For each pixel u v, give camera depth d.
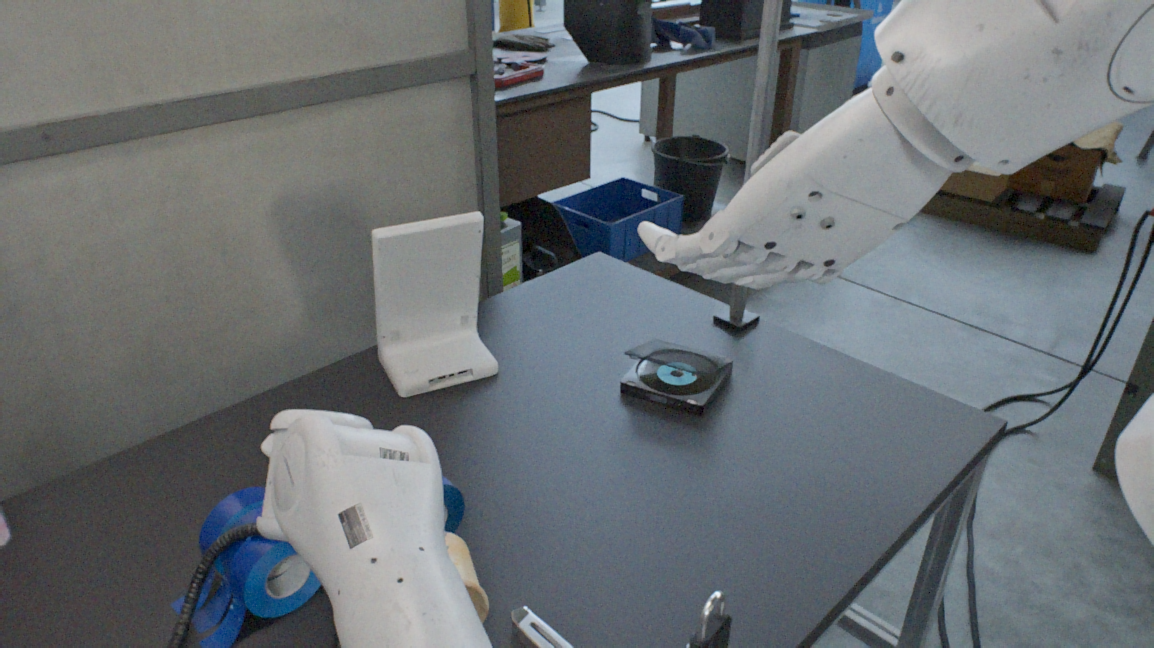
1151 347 2.039
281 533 0.606
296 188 1.301
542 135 2.333
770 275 0.437
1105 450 2.207
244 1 1.144
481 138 1.496
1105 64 0.264
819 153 0.341
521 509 1.049
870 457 1.147
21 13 0.975
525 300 1.540
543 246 2.959
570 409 1.239
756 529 1.022
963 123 0.300
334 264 1.401
